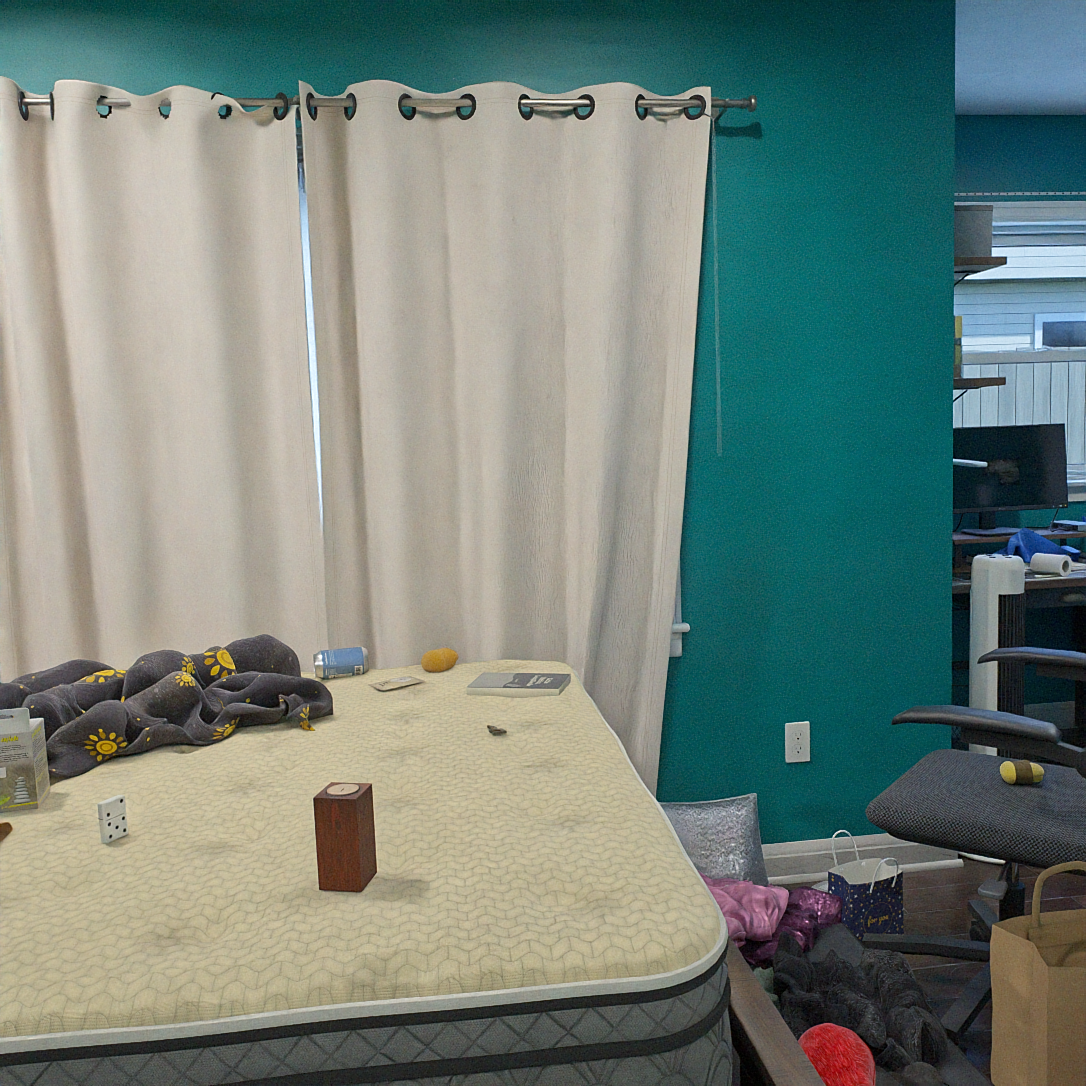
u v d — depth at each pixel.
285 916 1.141
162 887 1.230
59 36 2.367
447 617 2.575
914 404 2.732
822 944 2.179
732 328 2.646
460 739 1.786
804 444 2.703
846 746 2.809
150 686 1.902
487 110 2.388
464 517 2.547
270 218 2.419
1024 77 3.405
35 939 1.105
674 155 2.523
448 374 2.526
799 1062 1.225
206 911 1.172
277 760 1.727
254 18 2.418
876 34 2.615
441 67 2.484
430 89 2.486
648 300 2.560
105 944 1.092
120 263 2.354
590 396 2.487
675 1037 1.040
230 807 1.494
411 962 1.036
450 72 2.488
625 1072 1.031
